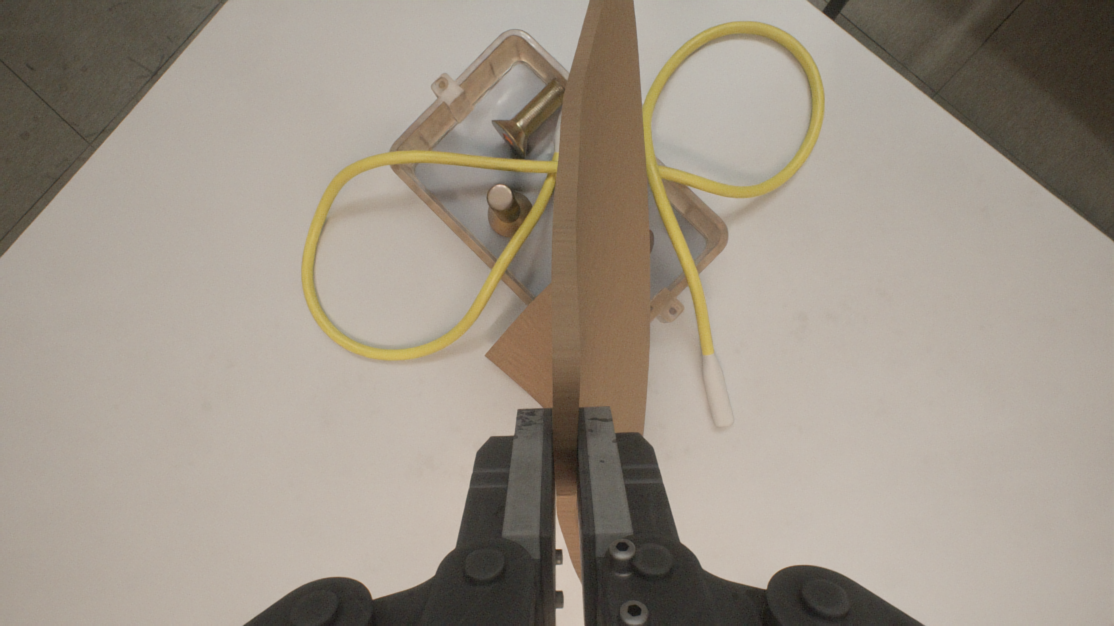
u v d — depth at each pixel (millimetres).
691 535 377
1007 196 374
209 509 395
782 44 382
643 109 364
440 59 399
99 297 405
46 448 403
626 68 207
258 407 396
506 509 83
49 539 400
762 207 383
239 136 405
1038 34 1265
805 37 386
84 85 1381
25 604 399
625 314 203
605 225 166
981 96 1266
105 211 408
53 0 1394
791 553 373
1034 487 367
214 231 403
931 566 368
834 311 378
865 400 374
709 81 388
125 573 397
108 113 1375
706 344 363
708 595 67
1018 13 1269
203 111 407
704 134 387
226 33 408
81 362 404
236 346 399
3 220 1379
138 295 404
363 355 387
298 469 393
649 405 382
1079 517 364
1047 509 366
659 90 374
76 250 408
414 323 392
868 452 373
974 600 366
